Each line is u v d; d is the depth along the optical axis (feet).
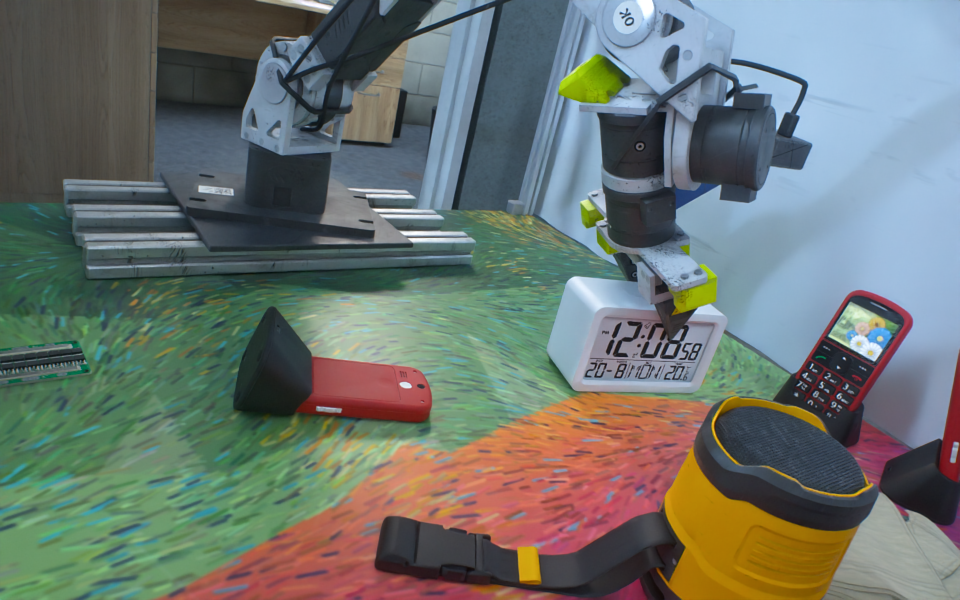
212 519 1.197
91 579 1.036
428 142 15.361
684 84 1.425
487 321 2.183
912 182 2.003
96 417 1.362
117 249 1.841
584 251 3.069
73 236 2.054
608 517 1.451
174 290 1.899
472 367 1.896
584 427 1.750
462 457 1.523
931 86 1.947
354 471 1.398
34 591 0.996
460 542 1.240
